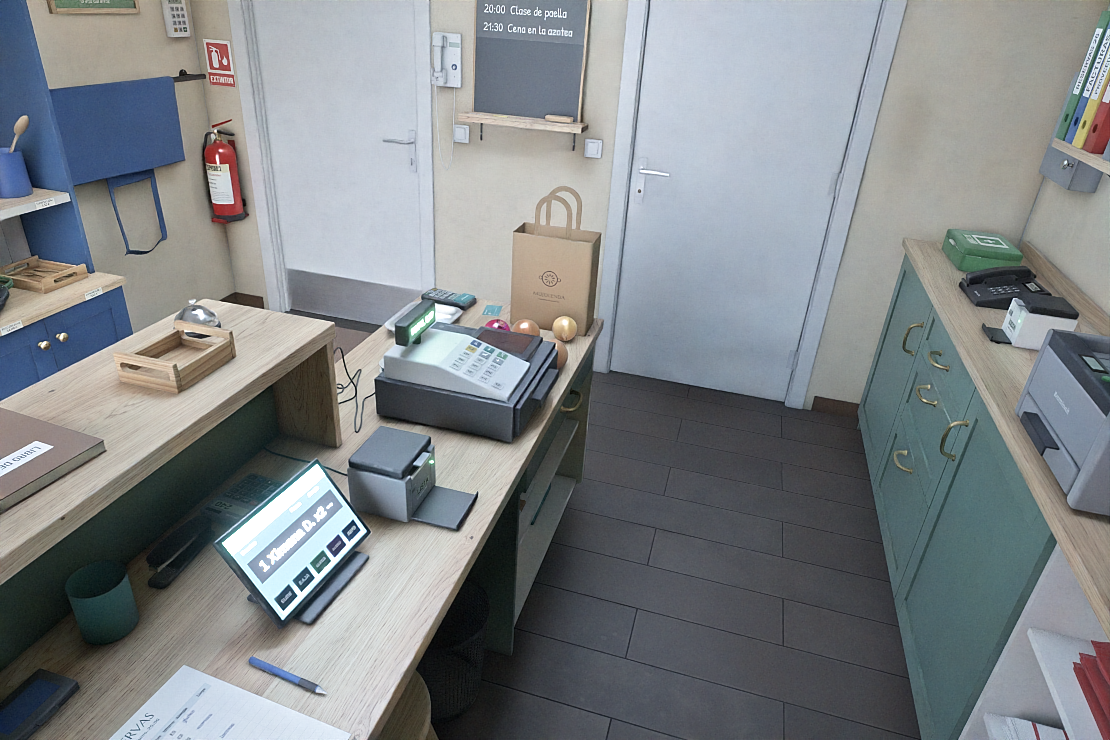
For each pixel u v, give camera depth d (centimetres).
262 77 349.8
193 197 363.2
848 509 272.6
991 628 151.0
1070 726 122.6
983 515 167.6
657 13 285.3
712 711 191.3
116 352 118.8
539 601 222.6
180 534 124.3
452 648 169.1
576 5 288.9
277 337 139.3
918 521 210.8
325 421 157.0
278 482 145.6
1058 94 258.7
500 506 146.1
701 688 197.5
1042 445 138.9
